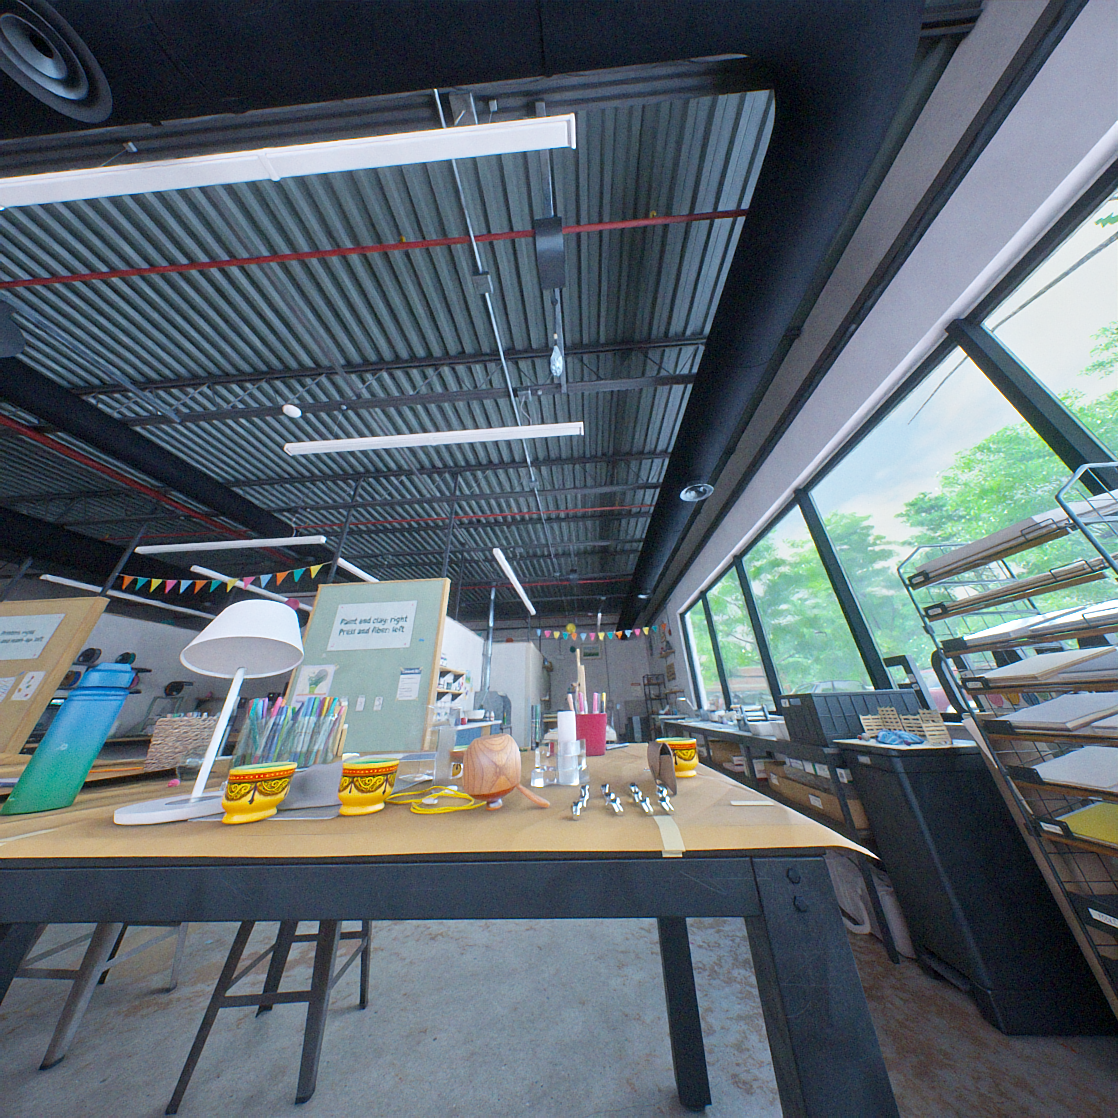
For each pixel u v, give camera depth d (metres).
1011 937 1.309
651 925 1.891
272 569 7.781
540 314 2.969
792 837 0.433
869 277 2.391
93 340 3.036
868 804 1.737
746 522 4.178
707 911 0.421
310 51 1.163
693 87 1.557
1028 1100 1.017
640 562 5.757
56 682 3.860
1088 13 1.291
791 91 1.338
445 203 2.276
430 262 2.602
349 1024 1.349
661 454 4.579
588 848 0.434
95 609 4.203
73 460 4.376
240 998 1.188
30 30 1.057
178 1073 1.184
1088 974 1.256
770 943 0.406
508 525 6.143
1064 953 1.283
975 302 1.792
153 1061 1.229
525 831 0.465
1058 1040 1.188
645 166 2.176
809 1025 0.375
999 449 21.331
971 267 1.712
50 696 3.811
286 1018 1.386
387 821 0.526
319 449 2.848
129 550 4.590
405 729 3.348
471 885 0.446
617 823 0.479
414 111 1.592
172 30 1.111
